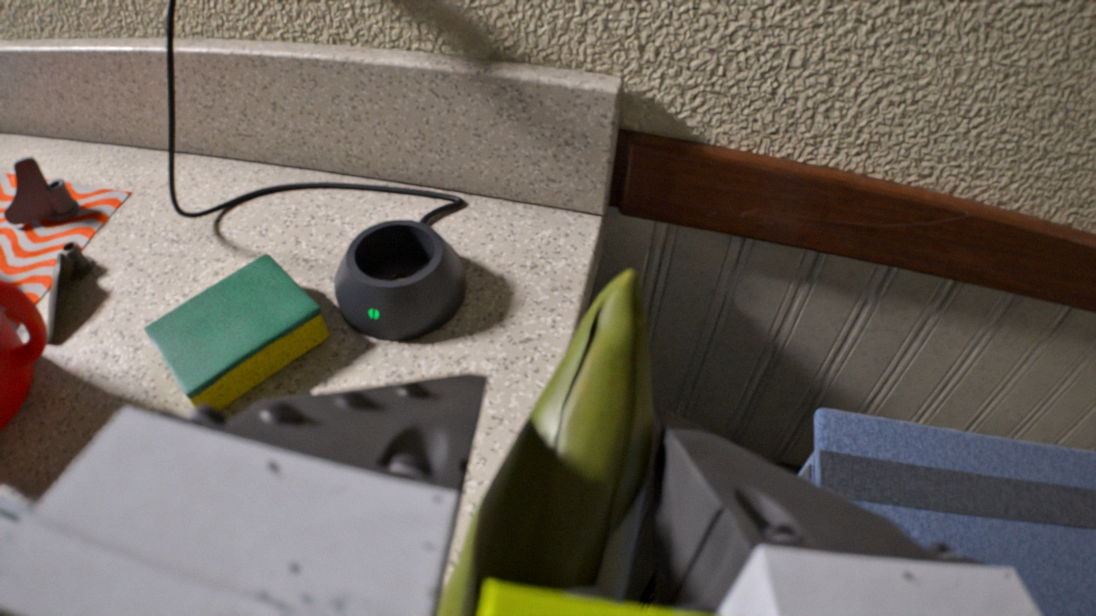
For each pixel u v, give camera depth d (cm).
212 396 29.0
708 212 39.6
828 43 31.3
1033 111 30.3
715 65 33.8
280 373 31.6
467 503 27.4
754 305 45.9
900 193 35.4
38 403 29.1
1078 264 34.9
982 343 43.3
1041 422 47.9
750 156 36.6
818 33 31.0
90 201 40.4
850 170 36.4
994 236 35.4
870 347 46.3
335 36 37.3
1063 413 46.5
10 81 42.4
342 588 5.7
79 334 32.4
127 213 39.7
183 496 6.1
